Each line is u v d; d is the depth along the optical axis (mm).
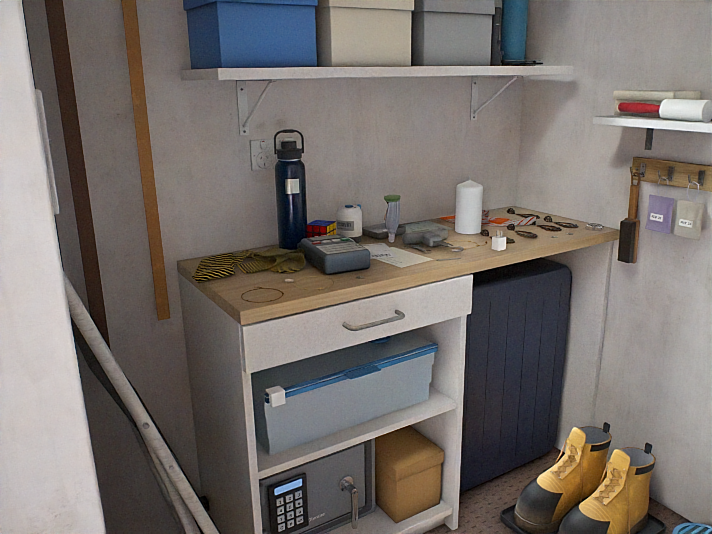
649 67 1570
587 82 1732
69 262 1356
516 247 1552
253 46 1233
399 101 1706
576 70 1756
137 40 1279
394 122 1714
